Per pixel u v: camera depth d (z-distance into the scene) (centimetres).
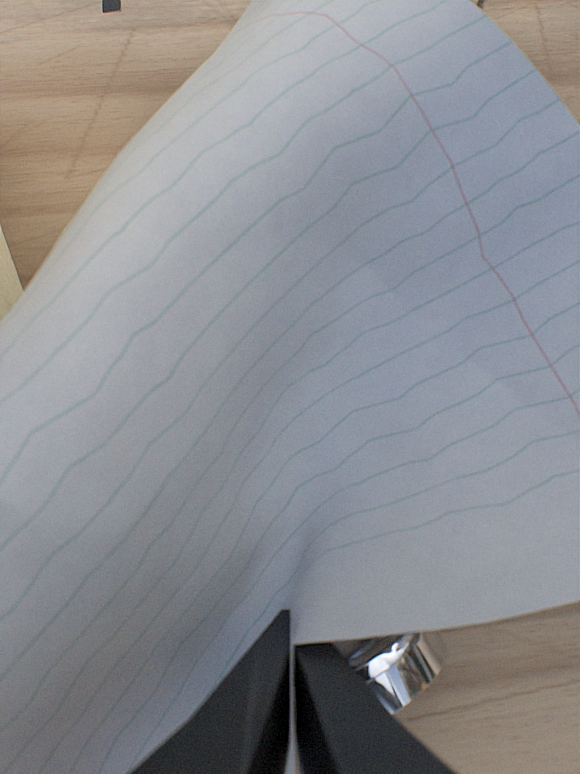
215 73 11.5
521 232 12.4
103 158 22.9
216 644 12.9
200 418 10.3
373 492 12.3
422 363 12.8
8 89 24.0
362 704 8.5
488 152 12.0
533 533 10.7
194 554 11.3
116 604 10.1
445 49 11.8
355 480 12.7
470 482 11.7
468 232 12.2
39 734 9.9
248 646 13.1
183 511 10.6
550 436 11.6
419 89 11.5
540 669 16.9
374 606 10.3
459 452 12.1
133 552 9.9
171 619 11.5
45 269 9.7
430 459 12.2
